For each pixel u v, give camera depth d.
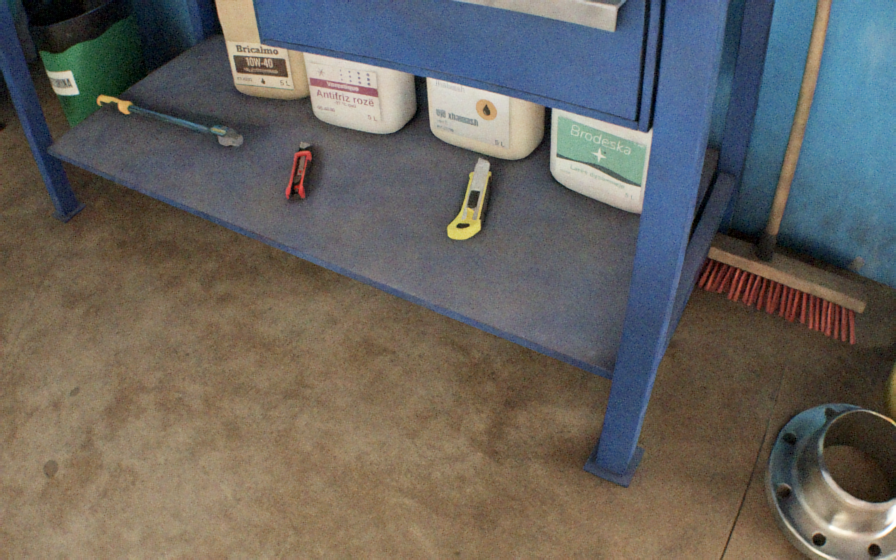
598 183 1.070
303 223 1.094
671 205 0.638
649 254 0.688
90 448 1.019
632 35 0.549
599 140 1.020
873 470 0.916
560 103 0.637
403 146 1.231
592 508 0.927
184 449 1.020
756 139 1.176
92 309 1.247
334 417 1.058
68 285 1.300
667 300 0.714
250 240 1.363
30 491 0.956
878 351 1.079
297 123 1.311
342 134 1.271
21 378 1.126
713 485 0.935
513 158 1.178
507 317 0.934
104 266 1.335
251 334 1.186
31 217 1.481
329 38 0.722
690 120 0.571
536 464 0.984
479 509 0.938
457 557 0.887
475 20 0.619
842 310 1.065
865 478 0.909
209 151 1.264
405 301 1.225
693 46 0.526
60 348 1.177
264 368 1.132
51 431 1.042
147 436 1.037
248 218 1.111
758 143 1.179
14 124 1.846
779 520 0.867
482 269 1.001
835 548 0.811
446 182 1.149
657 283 0.706
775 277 1.103
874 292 1.180
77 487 0.966
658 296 0.716
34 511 0.930
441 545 0.901
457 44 0.647
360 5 0.672
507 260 1.011
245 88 1.393
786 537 0.858
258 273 1.294
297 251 1.052
